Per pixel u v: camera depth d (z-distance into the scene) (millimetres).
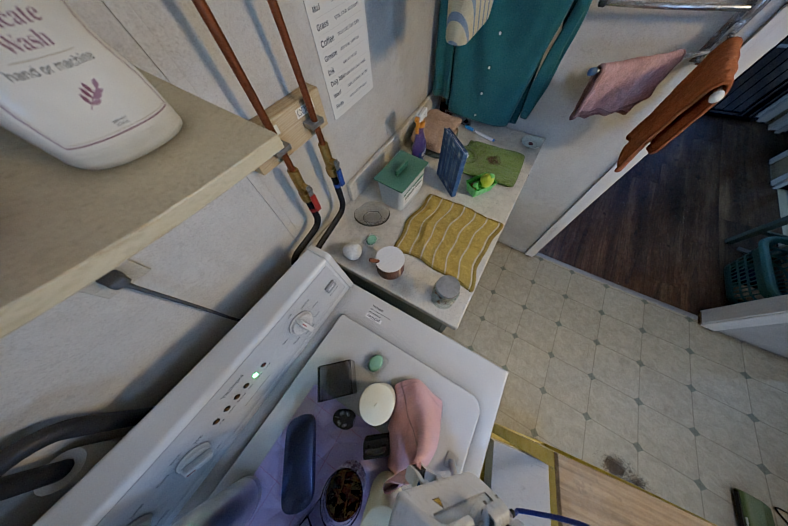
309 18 550
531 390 1461
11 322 205
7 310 201
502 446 1133
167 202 250
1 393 428
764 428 1431
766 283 1567
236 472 560
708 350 1605
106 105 245
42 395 467
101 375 522
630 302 1742
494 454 1119
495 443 1137
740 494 1278
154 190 257
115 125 253
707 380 1524
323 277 671
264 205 646
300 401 620
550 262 1888
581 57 956
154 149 283
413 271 843
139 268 476
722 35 808
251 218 630
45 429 449
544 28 857
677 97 780
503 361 1533
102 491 444
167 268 519
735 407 1468
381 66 821
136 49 370
